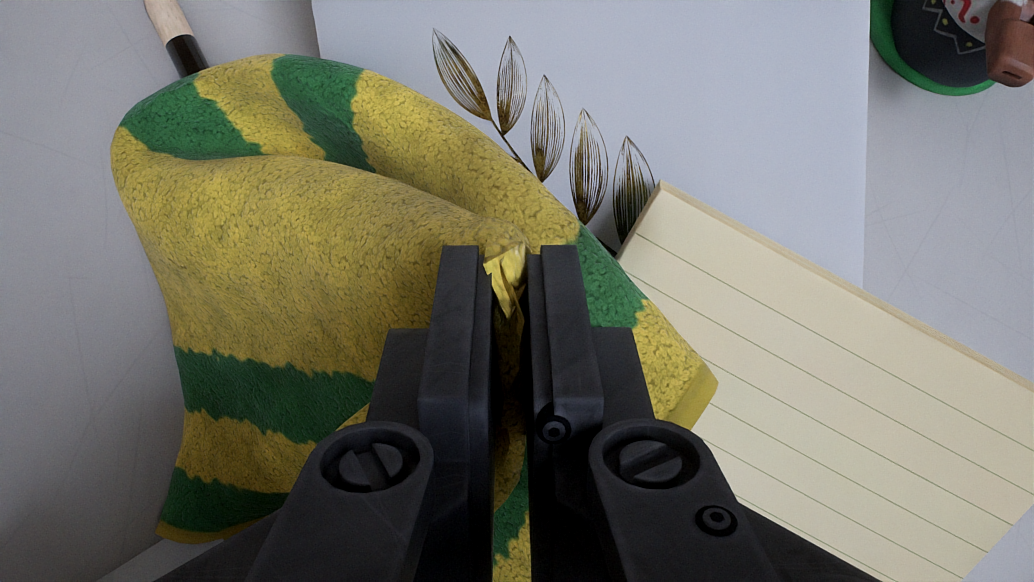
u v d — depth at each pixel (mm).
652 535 69
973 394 158
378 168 184
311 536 69
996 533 168
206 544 217
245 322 175
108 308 234
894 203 278
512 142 184
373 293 138
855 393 162
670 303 163
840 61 154
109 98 250
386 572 65
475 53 181
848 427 164
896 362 158
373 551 67
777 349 162
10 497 218
